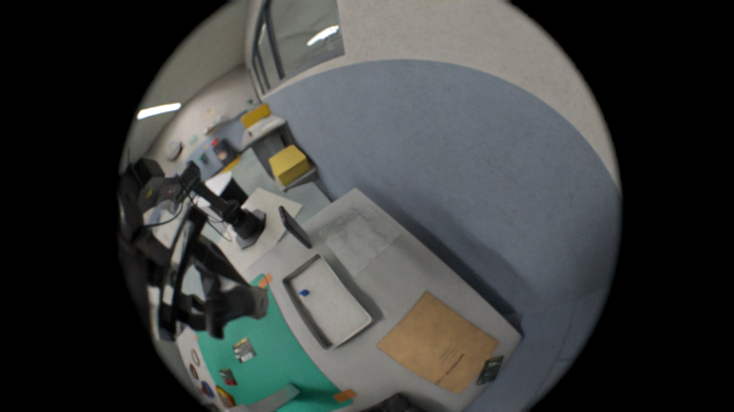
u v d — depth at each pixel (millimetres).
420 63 144
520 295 208
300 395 122
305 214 1520
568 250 73
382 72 206
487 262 289
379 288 291
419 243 342
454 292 262
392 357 195
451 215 326
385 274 308
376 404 118
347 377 171
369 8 75
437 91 166
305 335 231
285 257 347
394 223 381
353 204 430
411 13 62
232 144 2759
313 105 515
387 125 311
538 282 149
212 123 1792
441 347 192
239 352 163
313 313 260
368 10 80
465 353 167
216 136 2190
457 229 333
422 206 403
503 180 169
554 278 104
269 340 210
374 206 419
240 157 3033
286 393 102
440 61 119
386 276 305
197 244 67
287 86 579
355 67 234
